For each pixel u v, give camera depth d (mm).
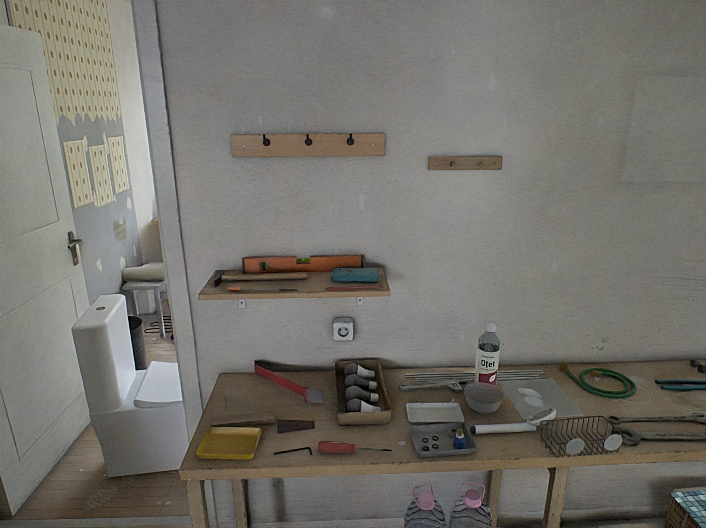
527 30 1460
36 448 2265
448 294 1716
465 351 1790
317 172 1564
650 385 1666
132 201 3831
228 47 1439
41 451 2301
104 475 2353
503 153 1572
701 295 1762
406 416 1510
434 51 1467
